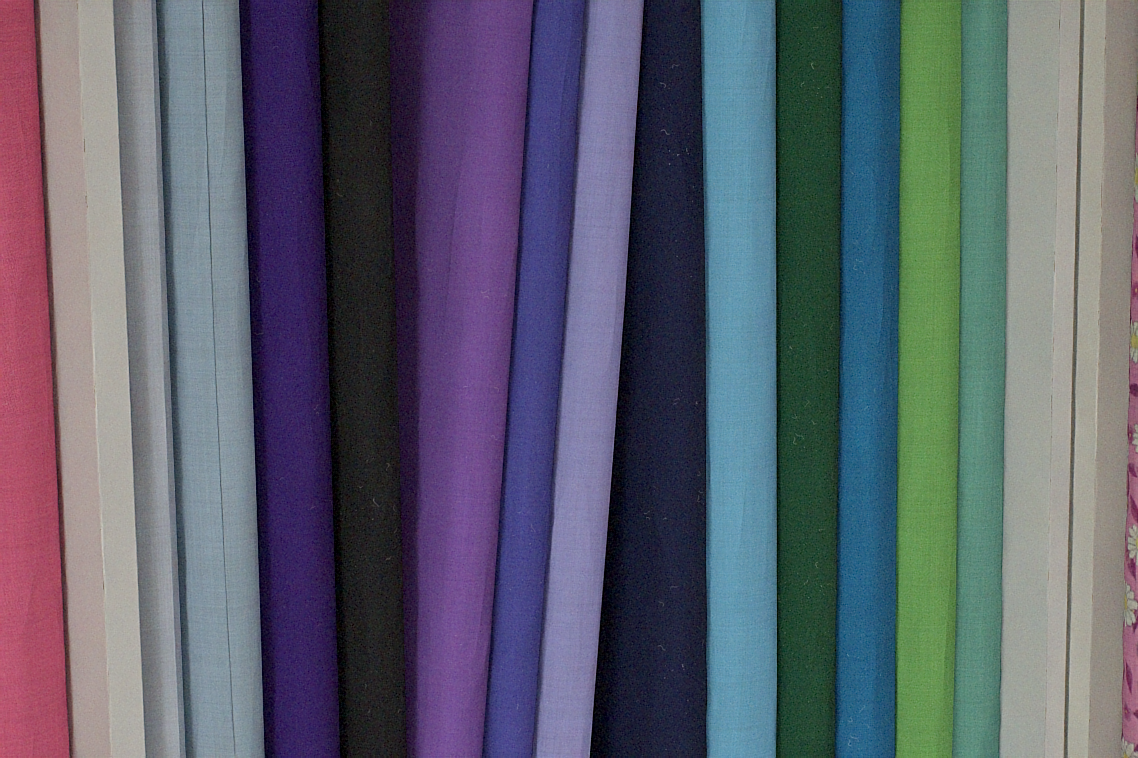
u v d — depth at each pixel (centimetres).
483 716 138.3
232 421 125.4
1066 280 158.5
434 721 137.2
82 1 115.8
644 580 146.2
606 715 150.6
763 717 150.2
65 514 123.0
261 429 129.2
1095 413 159.0
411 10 138.4
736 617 148.3
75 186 117.9
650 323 143.2
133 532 121.0
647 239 142.5
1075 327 200.4
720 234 144.6
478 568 136.3
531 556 138.6
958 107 154.8
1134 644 156.7
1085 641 161.8
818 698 153.0
